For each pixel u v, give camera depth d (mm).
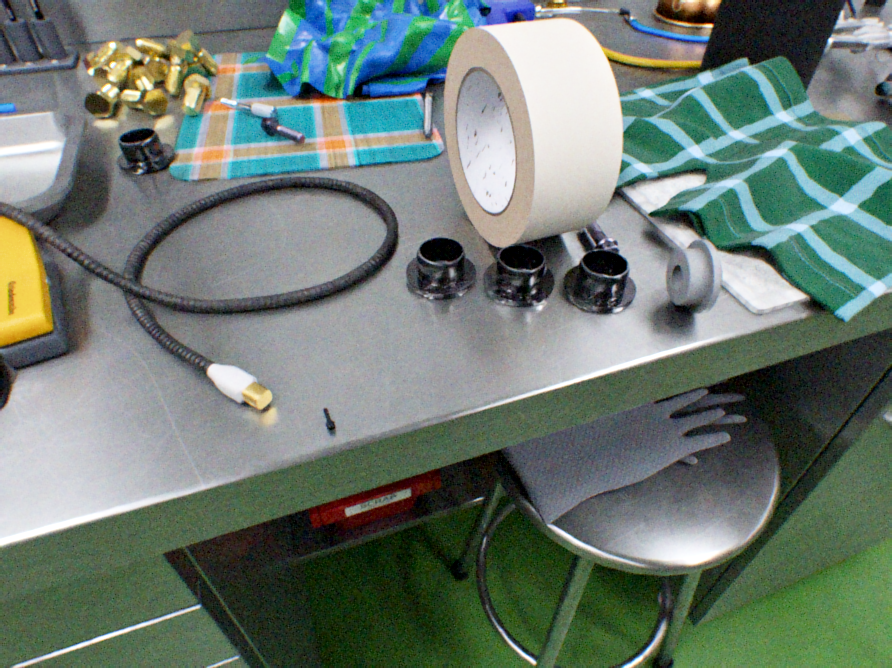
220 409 252
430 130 443
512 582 1067
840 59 614
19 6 564
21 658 293
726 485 572
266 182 385
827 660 979
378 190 392
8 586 221
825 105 519
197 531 241
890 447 618
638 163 399
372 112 483
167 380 264
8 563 212
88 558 227
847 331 337
